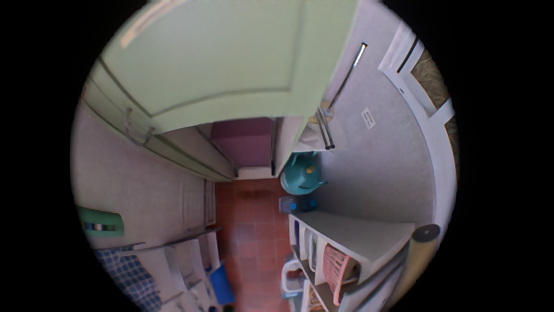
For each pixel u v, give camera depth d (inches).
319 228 16.73
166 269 12.17
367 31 4.88
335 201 25.11
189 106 7.32
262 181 46.89
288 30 3.21
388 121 9.33
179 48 3.11
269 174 47.09
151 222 14.84
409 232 3.41
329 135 18.88
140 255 7.66
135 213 11.21
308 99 7.76
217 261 28.25
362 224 12.06
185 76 5.03
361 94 13.51
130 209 10.22
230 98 7.38
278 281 31.14
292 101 8.03
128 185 11.07
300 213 35.20
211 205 41.23
